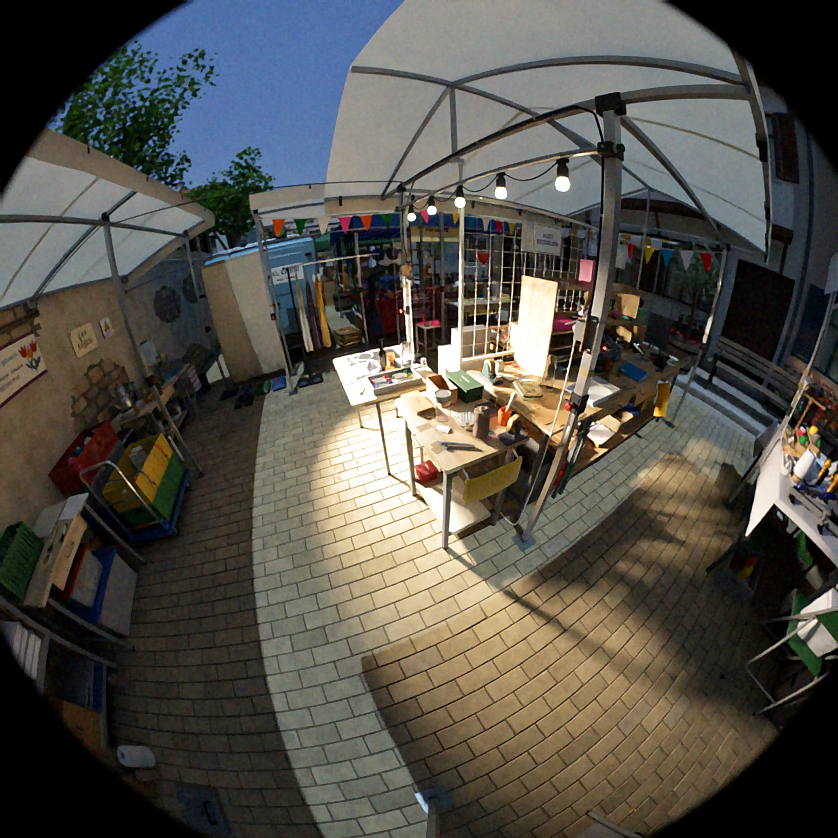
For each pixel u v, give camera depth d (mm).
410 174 1702
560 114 456
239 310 2788
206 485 1826
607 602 1045
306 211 2389
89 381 1276
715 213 999
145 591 938
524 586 1221
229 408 2896
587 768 347
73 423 1018
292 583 1243
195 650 766
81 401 1146
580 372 839
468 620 1096
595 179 1677
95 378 1356
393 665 909
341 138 1089
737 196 507
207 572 1194
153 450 1355
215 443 2304
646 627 855
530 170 1664
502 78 579
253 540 1451
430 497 1558
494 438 1136
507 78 567
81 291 1045
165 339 2884
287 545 1451
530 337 1608
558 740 513
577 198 2156
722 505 1333
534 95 677
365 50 403
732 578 771
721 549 1047
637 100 248
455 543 1490
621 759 322
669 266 3735
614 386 1453
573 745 471
